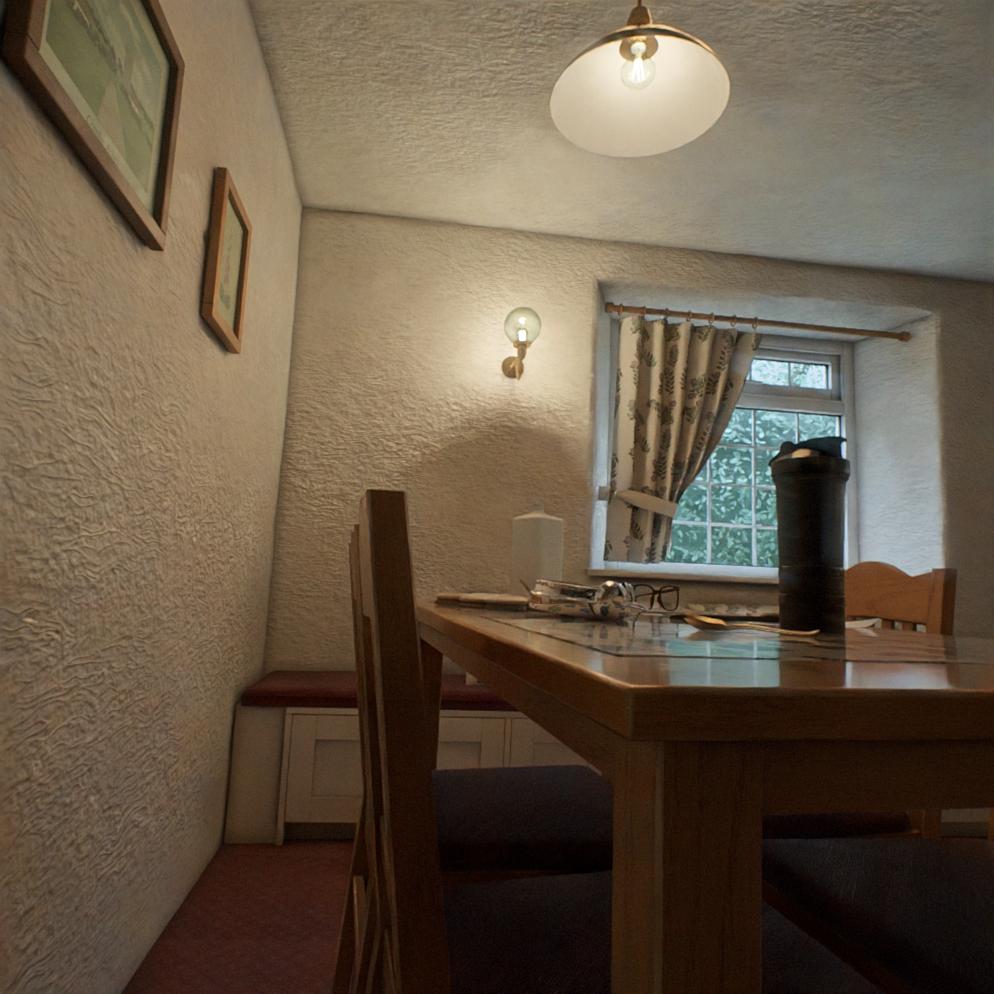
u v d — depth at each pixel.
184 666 1.553
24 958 0.917
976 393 3.018
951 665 0.484
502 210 2.676
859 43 1.795
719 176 2.393
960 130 2.109
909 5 1.673
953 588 1.185
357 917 1.024
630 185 2.472
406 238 2.751
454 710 2.124
